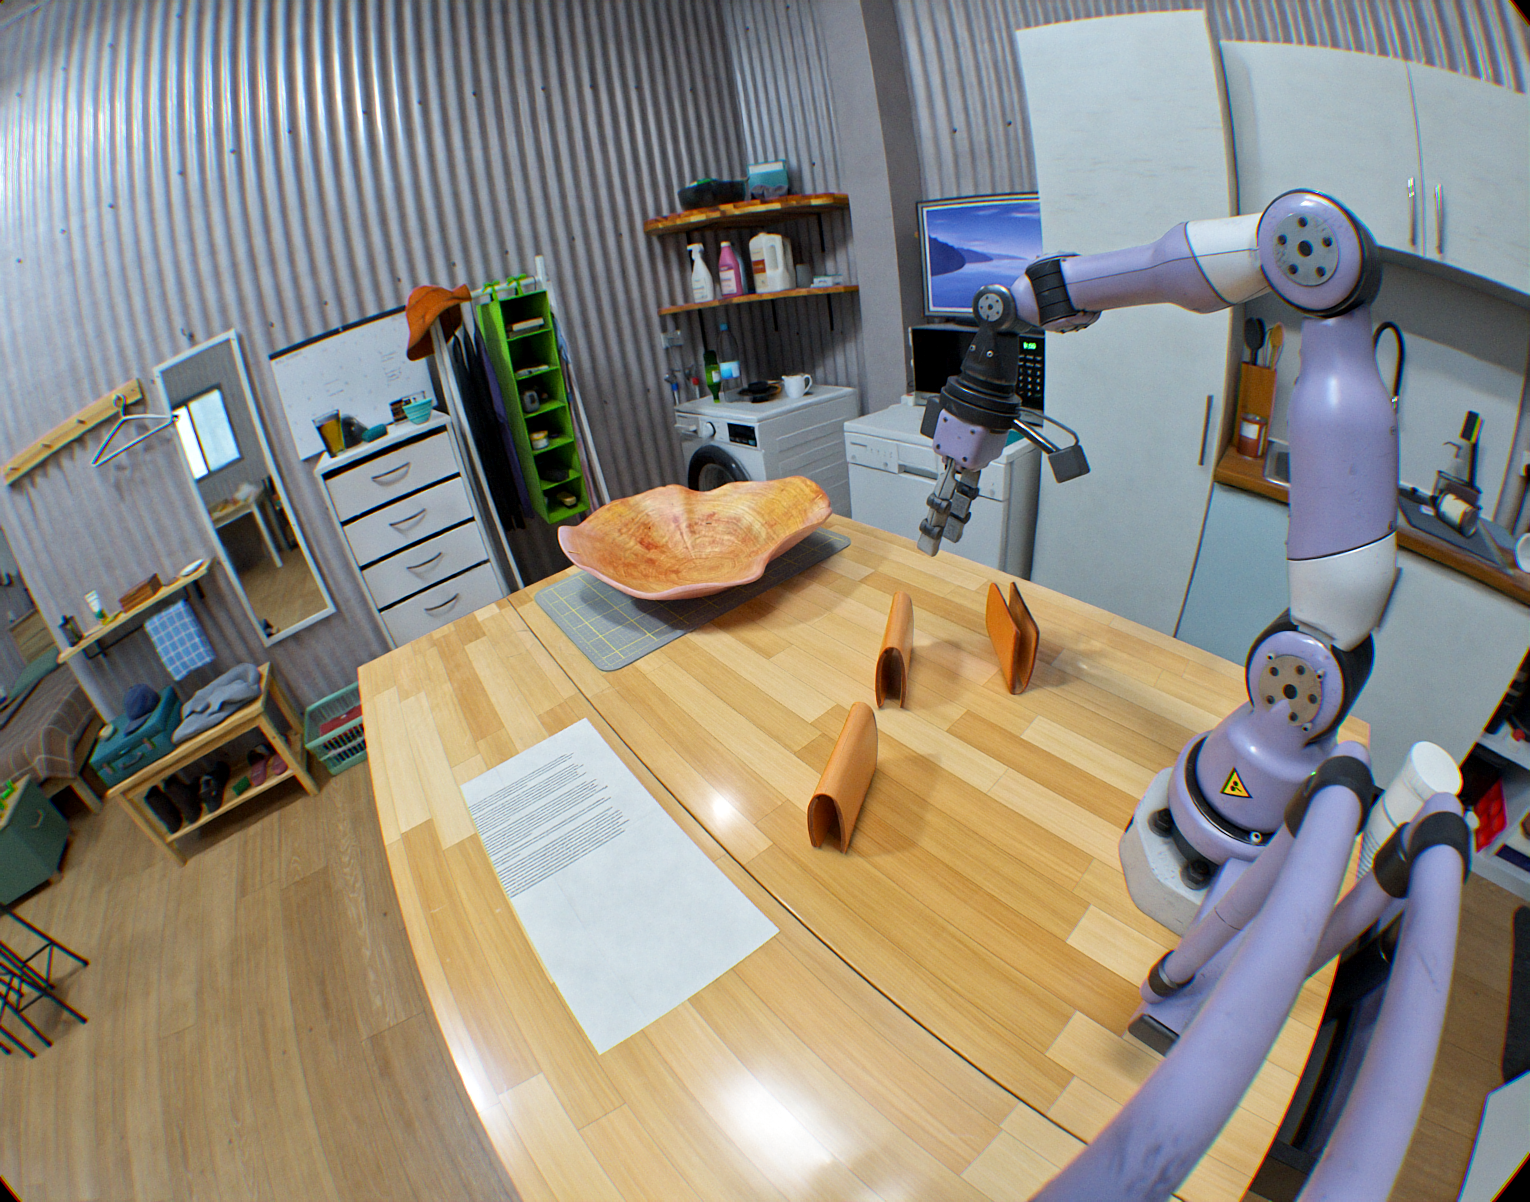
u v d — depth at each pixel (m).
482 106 1.515
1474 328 0.488
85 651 1.043
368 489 1.439
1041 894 0.349
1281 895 0.073
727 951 0.354
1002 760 0.473
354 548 1.461
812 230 2.272
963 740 0.503
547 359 1.814
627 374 2.409
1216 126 0.644
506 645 0.756
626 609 0.795
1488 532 0.572
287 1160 0.520
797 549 0.886
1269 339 1.067
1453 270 0.415
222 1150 0.455
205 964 0.948
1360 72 0.332
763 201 1.924
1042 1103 0.215
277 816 1.561
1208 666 0.511
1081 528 1.438
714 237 2.397
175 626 1.311
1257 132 0.648
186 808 1.296
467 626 0.819
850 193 1.808
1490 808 0.563
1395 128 0.348
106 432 1.022
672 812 0.478
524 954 0.356
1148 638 0.575
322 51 0.985
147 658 1.336
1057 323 0.328
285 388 1.486
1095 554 1.431
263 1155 0.502
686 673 0.655
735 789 0.494
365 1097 0.745
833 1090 0.254
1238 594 1.098
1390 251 0.541
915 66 1.459
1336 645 0.187
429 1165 0.632
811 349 2.652
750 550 0.839
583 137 1.817
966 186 1.626
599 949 0.361
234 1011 0.843
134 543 1.217
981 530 1.538
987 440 0.412
